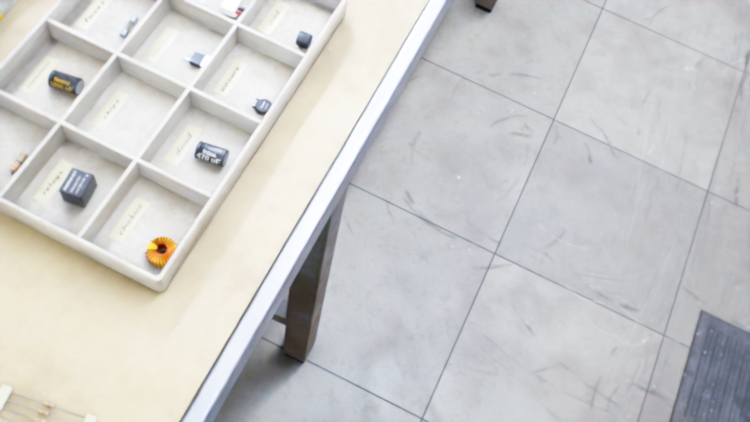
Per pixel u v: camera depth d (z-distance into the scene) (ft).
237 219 1.830
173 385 1.646
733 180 5.289
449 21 5.574
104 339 1.669
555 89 5.431
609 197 5.102
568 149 5.225
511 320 4.638
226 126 1.924
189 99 1.905
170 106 1.928
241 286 1.760
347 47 2.089
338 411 4.274
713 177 5.279
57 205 1.777
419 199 4.913
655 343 4.693
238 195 1.858
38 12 2.010
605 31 5.723
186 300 1.730
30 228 1.755
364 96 2.027
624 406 4.496
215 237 1.803
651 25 5.807
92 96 1.876
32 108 1.803
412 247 4.762
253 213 1.842
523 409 4.412
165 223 1.792
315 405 4.272
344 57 2.073
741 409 4.570
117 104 1.910
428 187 4.959
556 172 5.133
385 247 4.739
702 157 5.340
